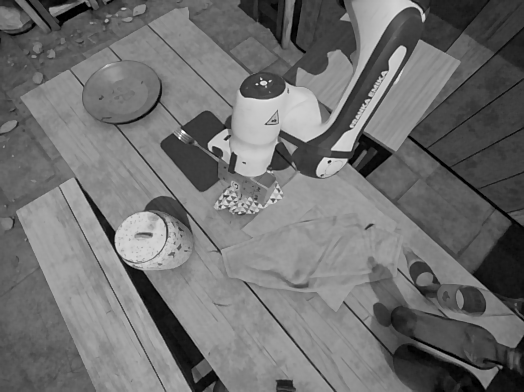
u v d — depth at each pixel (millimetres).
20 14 1699
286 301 575
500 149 1168
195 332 553
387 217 641
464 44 1011
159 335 804
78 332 805
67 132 716
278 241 616
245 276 579
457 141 1305
